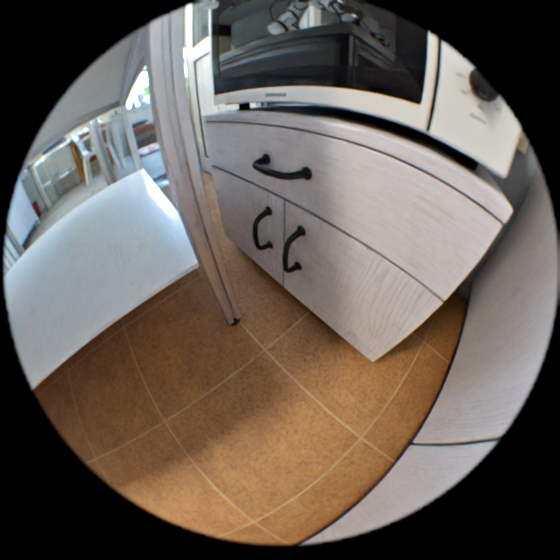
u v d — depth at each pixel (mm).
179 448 290
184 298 579
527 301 149
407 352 456
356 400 385
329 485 242
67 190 1829
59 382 297
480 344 252
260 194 399
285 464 287
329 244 326
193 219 265
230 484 243
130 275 341
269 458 297
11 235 411
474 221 131
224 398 392
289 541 121
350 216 262
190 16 372
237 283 622
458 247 159
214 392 400
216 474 258
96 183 1587
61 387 289
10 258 388
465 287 540
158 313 538
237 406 381
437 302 210
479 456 65
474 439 98
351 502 199
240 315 513
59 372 322
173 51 99
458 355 320
